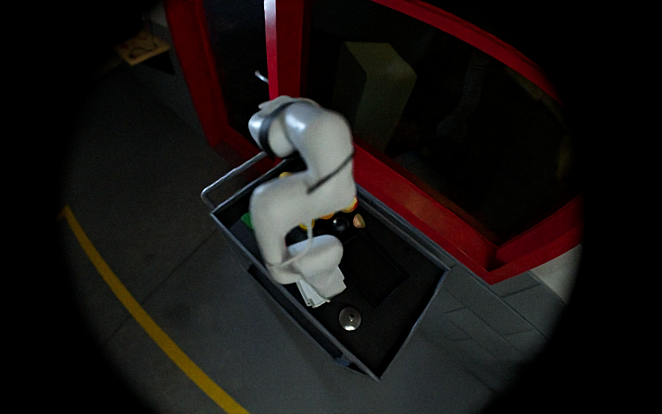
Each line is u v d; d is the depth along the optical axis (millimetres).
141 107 2316
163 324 1331
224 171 1973
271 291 1355
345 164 336
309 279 649
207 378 1215
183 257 1562
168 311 1374
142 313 1343
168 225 1669
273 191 334
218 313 1408
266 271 721
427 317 1288
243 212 848
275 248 379
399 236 862
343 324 681
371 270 779
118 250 1525
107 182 1798
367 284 754
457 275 897
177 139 2114
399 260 812
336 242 519
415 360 1374
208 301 1437
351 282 756
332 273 620
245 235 803
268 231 346
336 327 682
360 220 842
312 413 1183
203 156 2035
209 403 1149
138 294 1398
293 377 1272
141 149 2014
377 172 936
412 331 670
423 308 720
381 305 689
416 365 1358
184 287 1462
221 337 1340
